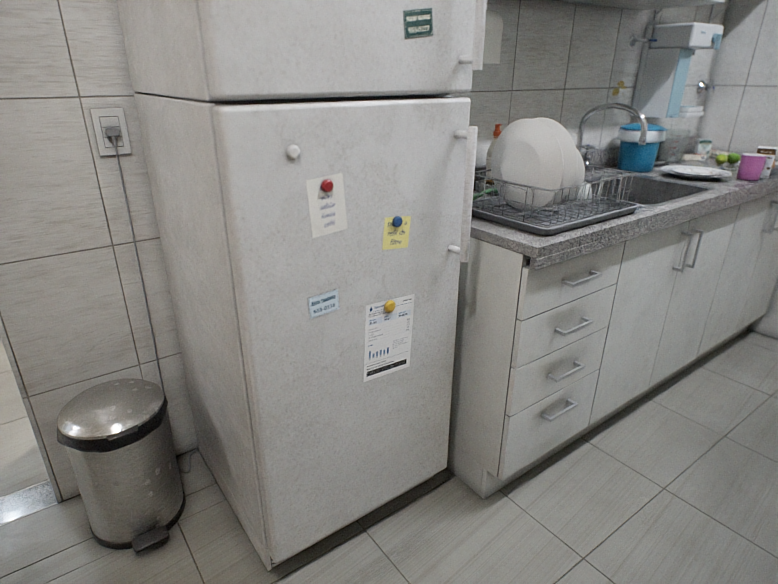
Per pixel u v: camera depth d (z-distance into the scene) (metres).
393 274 1.213
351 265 1.130
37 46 1.230
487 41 1.508
